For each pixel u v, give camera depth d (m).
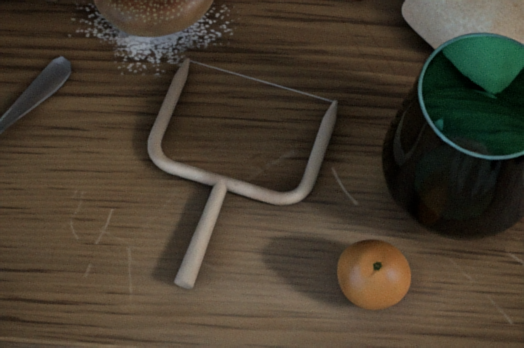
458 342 0.757
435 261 0.783
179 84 0.831
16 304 0.767
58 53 0.855
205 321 0.763
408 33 0.865
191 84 0.844
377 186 0.808
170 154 0.818
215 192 0.791
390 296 0.732
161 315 0.764
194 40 0.861
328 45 0.860
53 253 0.783
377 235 0.791
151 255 0.783
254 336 0.759
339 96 0.840
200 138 0.824
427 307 0.768
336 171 0.813
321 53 0.856
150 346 0.755
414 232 0.793
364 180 0.810
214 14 0.871
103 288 0.772
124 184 0.807
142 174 0.811
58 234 0.790
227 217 0.796
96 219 0.795
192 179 0.801
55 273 0.777
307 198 0.803
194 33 0.863
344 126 0.829
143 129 0.827
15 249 0.784
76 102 0.836
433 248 0.787
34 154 0.817
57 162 0.814
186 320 0.763
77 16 0.870
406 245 0.788
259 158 0.817
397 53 0.857
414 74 0.849
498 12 0.825
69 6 0.874
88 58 0.853
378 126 0.829
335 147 0.821
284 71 0.849
